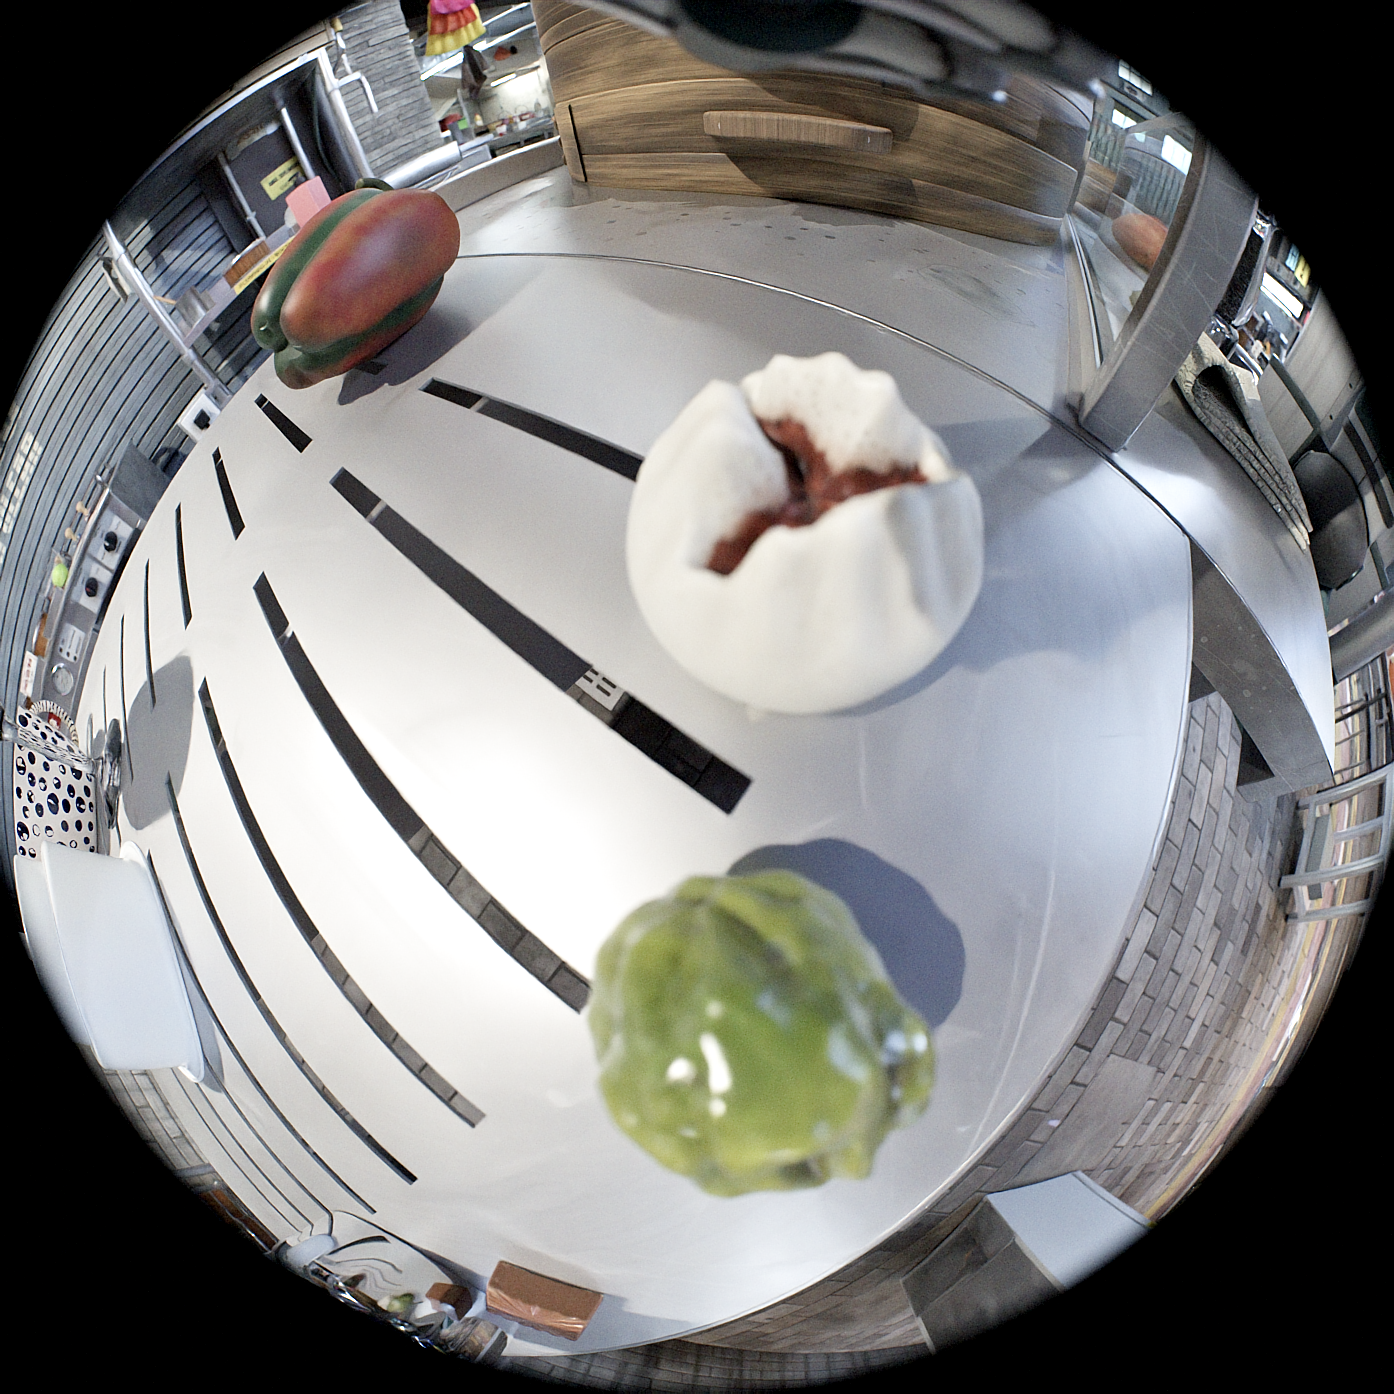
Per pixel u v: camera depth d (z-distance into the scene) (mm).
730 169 148
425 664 79
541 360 109
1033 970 51
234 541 104
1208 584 78
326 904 63
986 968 53
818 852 63
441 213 94
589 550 84
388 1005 56
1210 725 761
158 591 108
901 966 55
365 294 87
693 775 896
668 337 107
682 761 910
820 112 100
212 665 87
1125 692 65
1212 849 631
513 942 798
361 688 78
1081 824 58
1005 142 81
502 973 59
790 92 92
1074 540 77
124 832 68
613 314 115
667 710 72
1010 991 50
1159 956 574
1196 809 692
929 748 66
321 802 71
